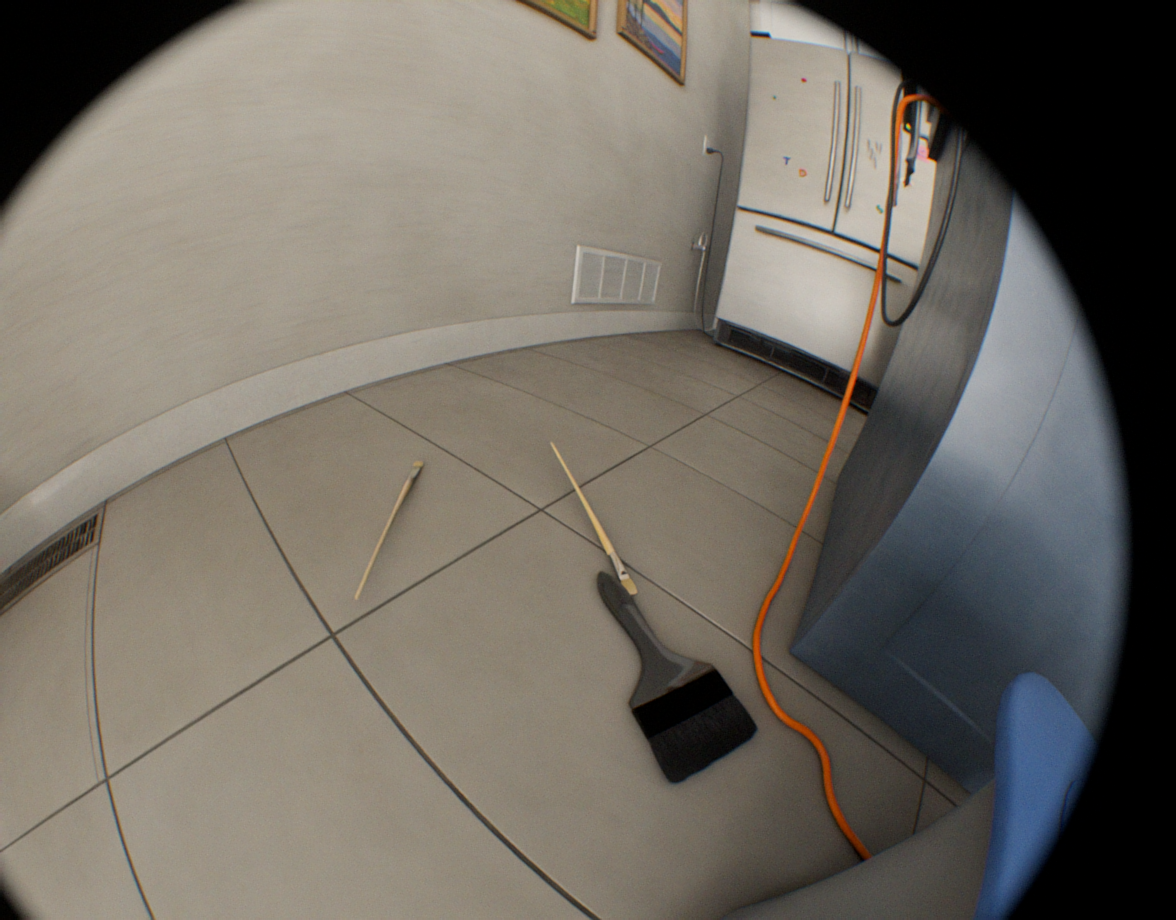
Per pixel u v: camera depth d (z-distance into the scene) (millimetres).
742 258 1228
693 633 377
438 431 672
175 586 374
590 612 394
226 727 266
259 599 376
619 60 561
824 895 98
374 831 227
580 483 568
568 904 196
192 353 528
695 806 248
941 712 215
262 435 665
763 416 904
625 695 325
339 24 207
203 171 314
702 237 1505
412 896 194
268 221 476
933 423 188
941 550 192
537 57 474
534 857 223
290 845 206
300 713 290
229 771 238
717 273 1830
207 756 242
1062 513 86
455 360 1013
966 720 190
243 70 196
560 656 354
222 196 377
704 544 483
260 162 377
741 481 618
